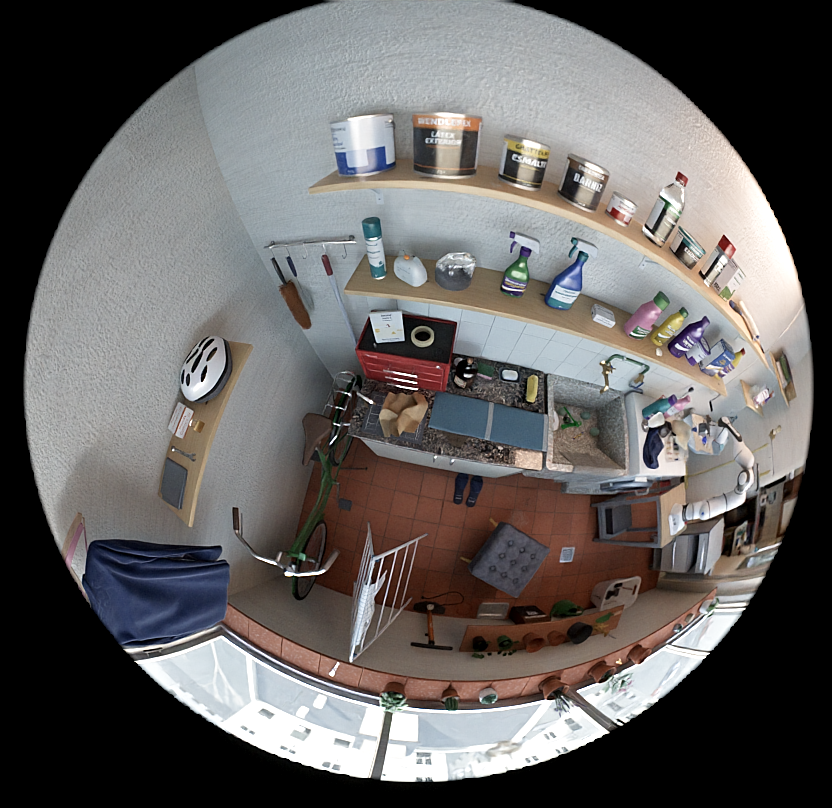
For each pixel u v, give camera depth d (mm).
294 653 529
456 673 623
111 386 307
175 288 512
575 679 363
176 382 606
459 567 1558
